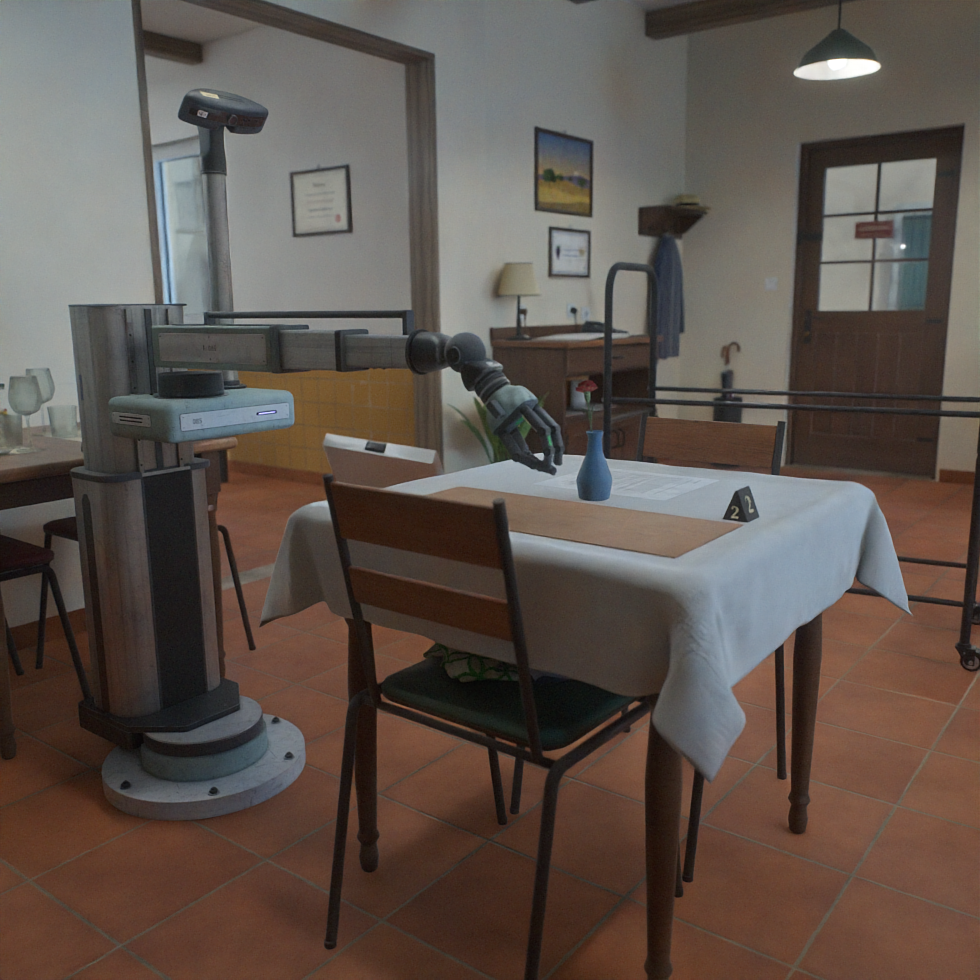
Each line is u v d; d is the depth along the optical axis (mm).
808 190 6191
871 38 5737
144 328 2162
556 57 5233
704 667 1244
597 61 5567
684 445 2236
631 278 6173
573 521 1617
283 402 2195
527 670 1368
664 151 6341
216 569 2815
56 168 3079
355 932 1710
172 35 5832
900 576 1899
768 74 6143
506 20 4848
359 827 1876
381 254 5381
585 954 1645
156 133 6452
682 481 1982
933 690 2746
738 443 2155
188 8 5313
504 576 1315
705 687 1243
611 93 5729
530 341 4858
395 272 5339
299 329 1903
